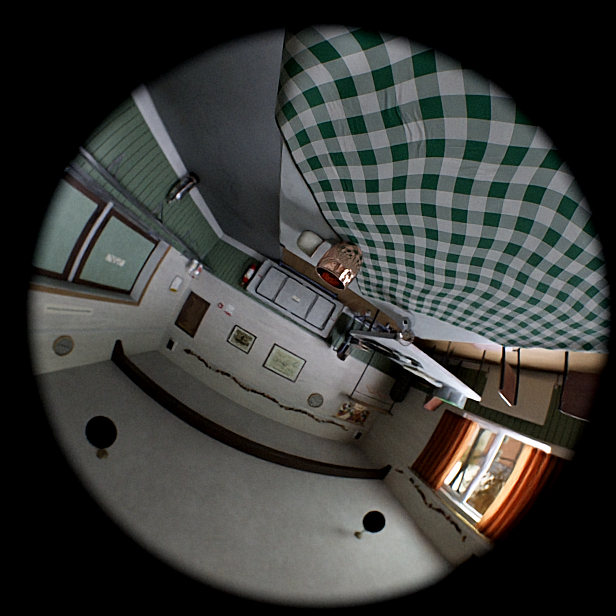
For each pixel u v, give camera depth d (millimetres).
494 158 60
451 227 171
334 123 116
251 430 2215
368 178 178
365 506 1372
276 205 1351
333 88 72
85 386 607
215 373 2685
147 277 1557
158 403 1396
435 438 1878
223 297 2802
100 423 405
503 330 253
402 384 3258
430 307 397
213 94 322
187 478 822
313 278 2825
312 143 155
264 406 2874
